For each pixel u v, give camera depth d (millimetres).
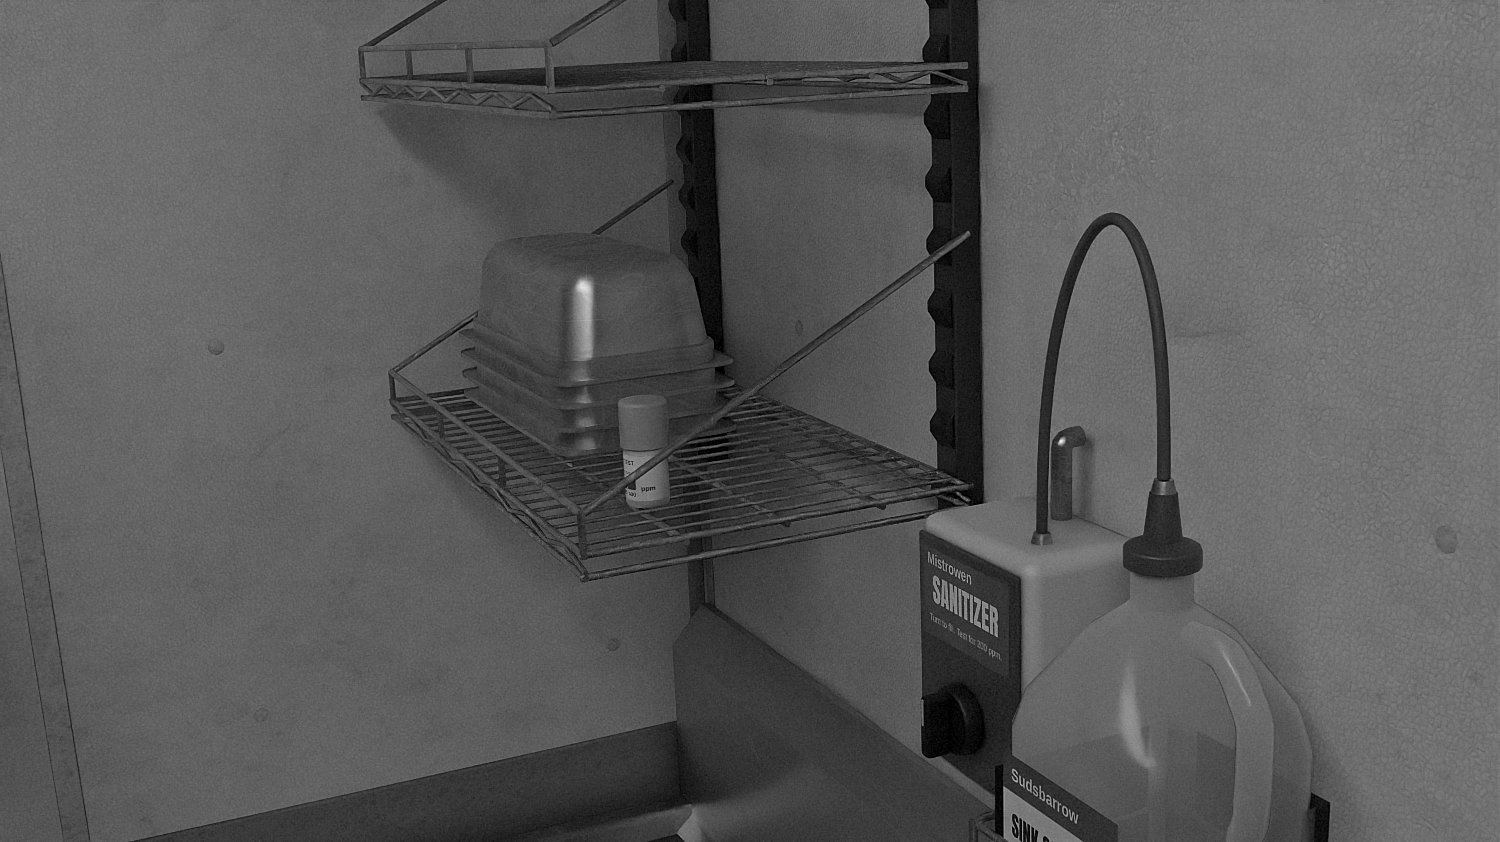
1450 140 876
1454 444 902
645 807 1957
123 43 1586
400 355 1763
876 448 1447
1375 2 909
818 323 1598
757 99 1174
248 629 1751
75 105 1579
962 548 1196
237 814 1786
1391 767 979
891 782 1518
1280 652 1056
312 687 1794
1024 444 1297
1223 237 1052
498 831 1916
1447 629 925
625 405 1272
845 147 1498
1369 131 927
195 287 1660
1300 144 978
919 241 1401
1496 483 879
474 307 1787
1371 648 981
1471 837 928
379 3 1681
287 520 1746
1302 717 1045
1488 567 892
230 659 1750
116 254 1622
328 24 1664
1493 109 847
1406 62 895
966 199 1296
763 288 1702
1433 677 939
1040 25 1200
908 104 1386
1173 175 1088
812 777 1627
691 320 1496
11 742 1670
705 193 1765
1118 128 1134
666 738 1986
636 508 1306
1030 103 1225
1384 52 909
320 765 1815
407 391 1774
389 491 1787
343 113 1688
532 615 1887
